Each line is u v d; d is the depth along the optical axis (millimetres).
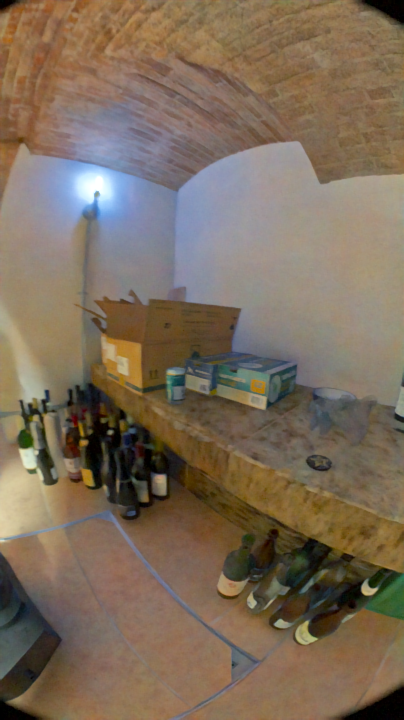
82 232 1128
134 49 254
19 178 771
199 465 559
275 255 978
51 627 162
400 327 586
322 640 150
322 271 812
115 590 364
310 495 305
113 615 279
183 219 1475
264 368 723
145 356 769
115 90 497
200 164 1196
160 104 632
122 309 1019
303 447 445
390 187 475
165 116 728
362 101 253
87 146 870
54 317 1123
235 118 691
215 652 186
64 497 715
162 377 835
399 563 141
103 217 1189
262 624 256
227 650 189
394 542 166
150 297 1520
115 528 612
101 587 364
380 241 588
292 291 938
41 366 1106
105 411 1007
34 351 1068
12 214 823
